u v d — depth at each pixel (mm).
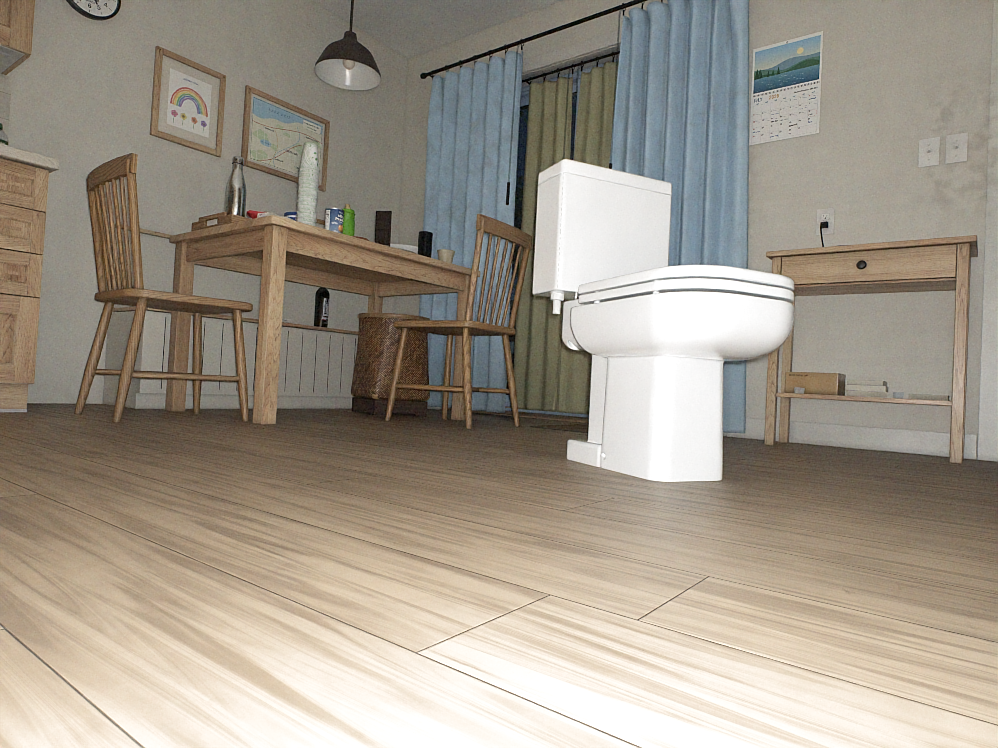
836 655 496
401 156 4456
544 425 2984
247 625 494
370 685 408
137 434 1775
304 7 3800
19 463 1188
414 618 526
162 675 407
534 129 3822
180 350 2744
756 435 2913
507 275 2837
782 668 467
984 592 687
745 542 861
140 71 3081
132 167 2087
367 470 1331
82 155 2895
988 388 2410
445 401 3164
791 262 2595
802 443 2796
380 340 3225
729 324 1262
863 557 813
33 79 2740
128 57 3037
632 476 1455
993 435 2394
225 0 3410
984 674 475
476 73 3923
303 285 3820
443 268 3052
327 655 449
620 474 1478
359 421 2720
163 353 2832
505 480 1295
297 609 532
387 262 2794
